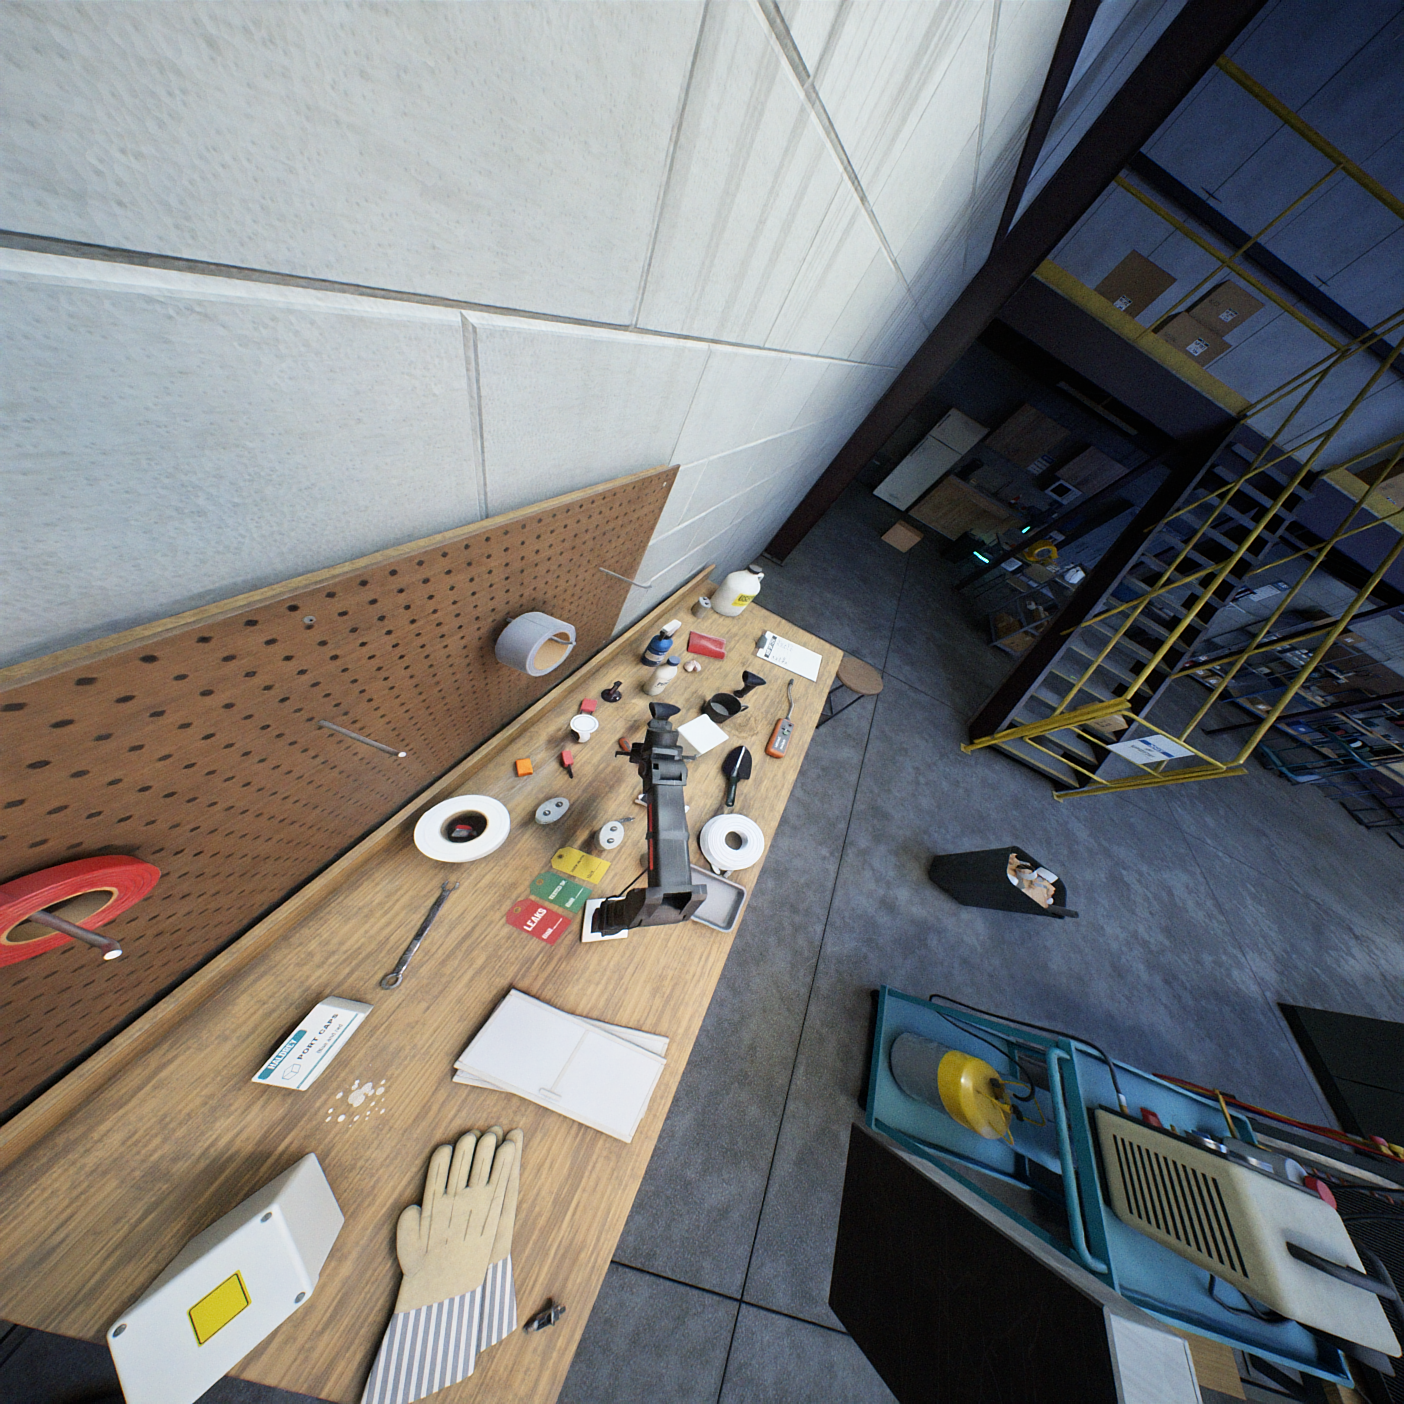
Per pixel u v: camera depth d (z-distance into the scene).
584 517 0.490
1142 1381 0.119
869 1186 0.185
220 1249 0.414
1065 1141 0.953
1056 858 2.843
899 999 1.676
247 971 0.598
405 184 0.182
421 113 0.171
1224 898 3.408
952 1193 0.176
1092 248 4.638
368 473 0.262
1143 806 3.849
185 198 0.141
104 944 0.239
